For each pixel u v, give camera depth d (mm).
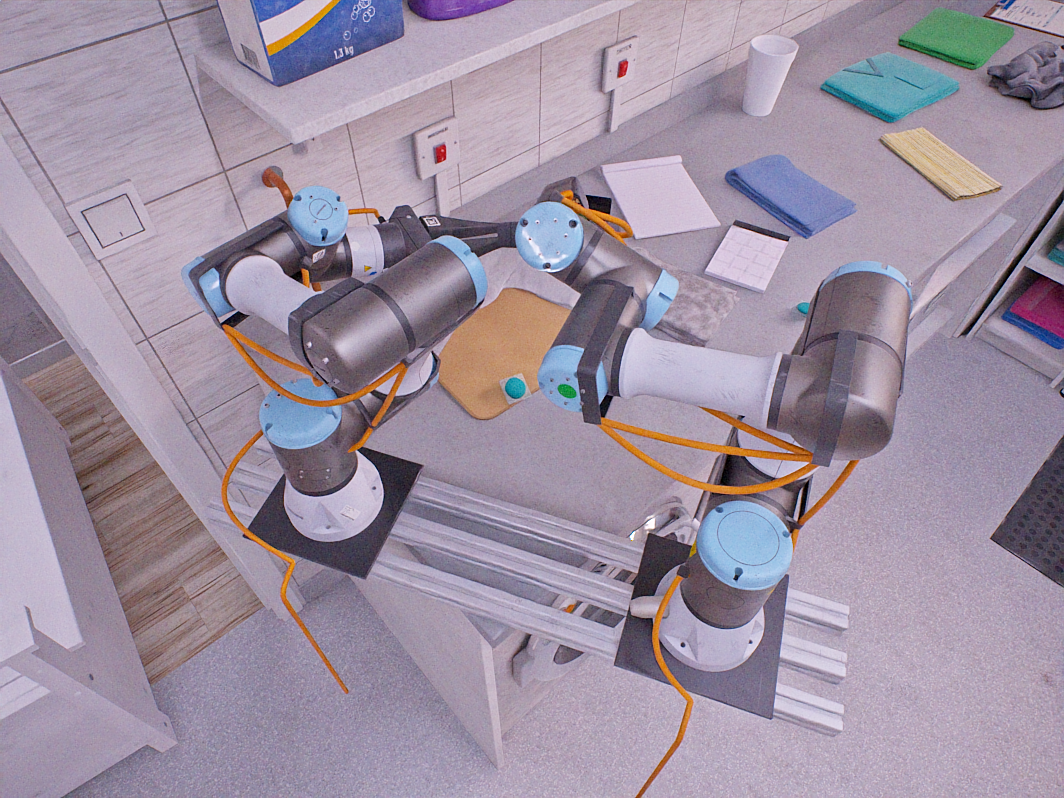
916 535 1940
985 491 2027
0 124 768
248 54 800
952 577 1862
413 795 1549
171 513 1999
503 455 1032
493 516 934
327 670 1721
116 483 2064
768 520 690
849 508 1995
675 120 1596
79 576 1599
